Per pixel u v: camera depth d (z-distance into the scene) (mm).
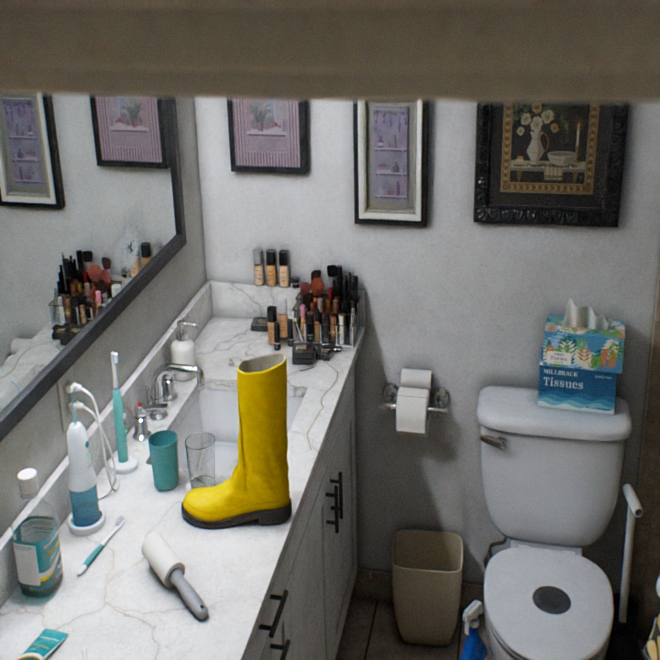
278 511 2097
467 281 2902
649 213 2712
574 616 2578
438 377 3030
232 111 2858
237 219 3012
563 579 2710
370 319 3018
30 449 2027
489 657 3106
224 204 3006
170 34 195
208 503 2106
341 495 2750
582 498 2829
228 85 235
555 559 2788
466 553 3219
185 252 2897
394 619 3273
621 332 2733
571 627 2542
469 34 182
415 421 2933
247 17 191
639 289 2789
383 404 3009
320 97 231
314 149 2877
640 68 177
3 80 248
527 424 2775
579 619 2568
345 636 3209
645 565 3066
